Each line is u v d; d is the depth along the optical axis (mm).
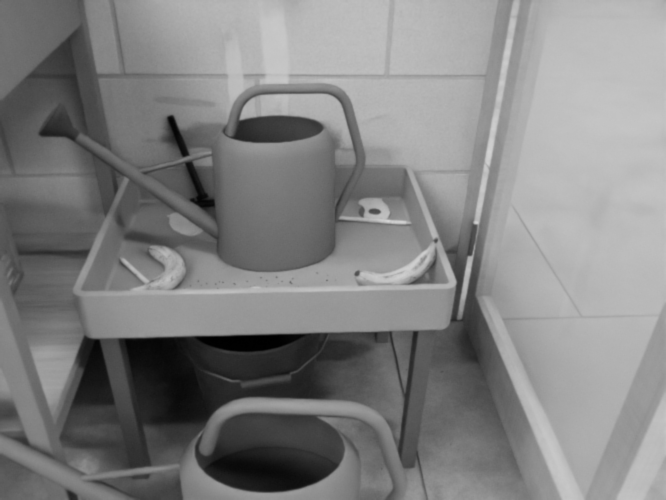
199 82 1213
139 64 1186
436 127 1299
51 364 1014
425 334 1027
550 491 1062
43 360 1021
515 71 1188
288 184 1015
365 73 1226
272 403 829
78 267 1240
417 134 1305
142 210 1270
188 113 1246
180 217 1248
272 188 1013
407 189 1285
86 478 918
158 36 1160
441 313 978
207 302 935
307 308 954
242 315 953
